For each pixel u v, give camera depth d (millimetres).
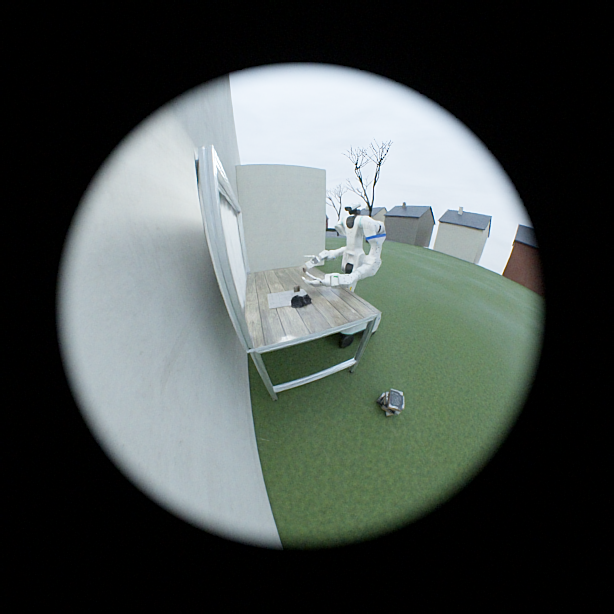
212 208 282
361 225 896
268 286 1174
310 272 1475
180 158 301
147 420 140
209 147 183
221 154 947
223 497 180
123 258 161
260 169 2413
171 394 243
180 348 349
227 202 700
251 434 691
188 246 485
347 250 1163
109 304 128
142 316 215
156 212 253
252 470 446
